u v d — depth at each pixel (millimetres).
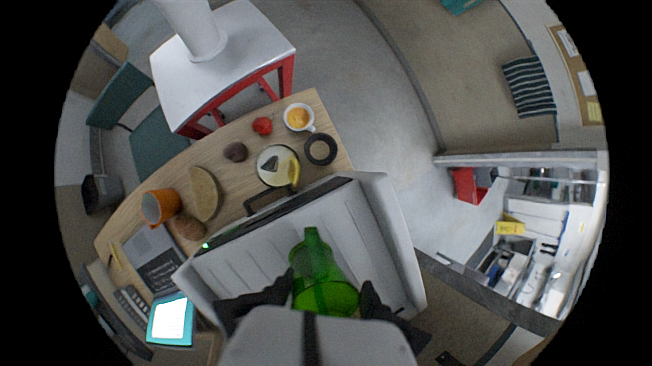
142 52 603
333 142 394
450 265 1153
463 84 883
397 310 267
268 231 207
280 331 59
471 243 1737
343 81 1174
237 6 284
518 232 1546
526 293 915
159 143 473
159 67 239
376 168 1265
